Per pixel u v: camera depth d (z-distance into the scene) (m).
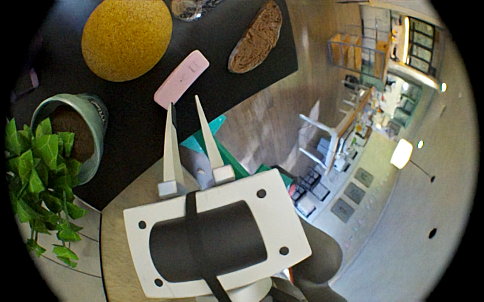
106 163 0.175
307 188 3.484
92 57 0.071
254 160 1.966
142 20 0.079
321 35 1.446
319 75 1.865
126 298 0.096
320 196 3.291
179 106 0.217
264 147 1.946
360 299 0.655
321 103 2.302
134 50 0.095
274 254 0.068
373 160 3.252
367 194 2.752
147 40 0.098
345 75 2.429
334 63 1.849
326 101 2.389
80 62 0.082
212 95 0.241
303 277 0.301
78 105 0.065
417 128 2.114
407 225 0.937
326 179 3.546
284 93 1.637
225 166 0.104
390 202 2.183
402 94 2.172
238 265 0.054
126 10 0.061
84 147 0.093
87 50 0.062
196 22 0.155
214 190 0.086
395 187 2.357
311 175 3.789
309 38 1.372
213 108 0.256
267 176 0.093
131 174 0.216
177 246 0.053
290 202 0.085
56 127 0.059
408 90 1.962
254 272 0.062
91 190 0.167
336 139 1.520
